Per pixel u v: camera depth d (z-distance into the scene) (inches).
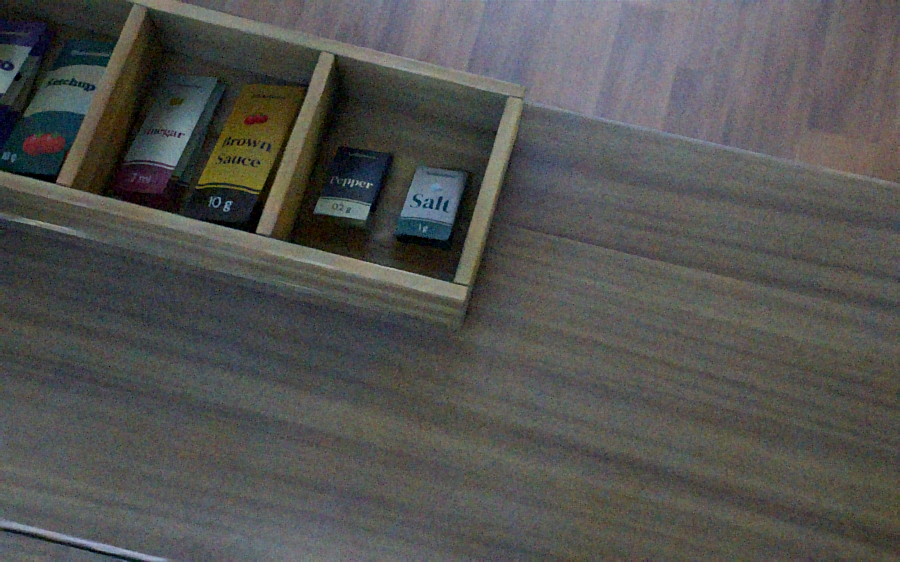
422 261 22.35
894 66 65.96
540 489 21.09
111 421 21.31
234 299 22.26
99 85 21.67
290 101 23.01
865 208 23.41
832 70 65.77
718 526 20.96
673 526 20.93
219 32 22.53
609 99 64.71
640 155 23.71
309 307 22.25
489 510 20.92
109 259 22.48
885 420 21.80
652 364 22.05
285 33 22.22
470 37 65.92
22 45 23.19
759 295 22.65
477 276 22.60
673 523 20.95
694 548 20.80
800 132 64.27
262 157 22.24
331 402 21.57
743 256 22.94
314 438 21.30
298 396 21.59
